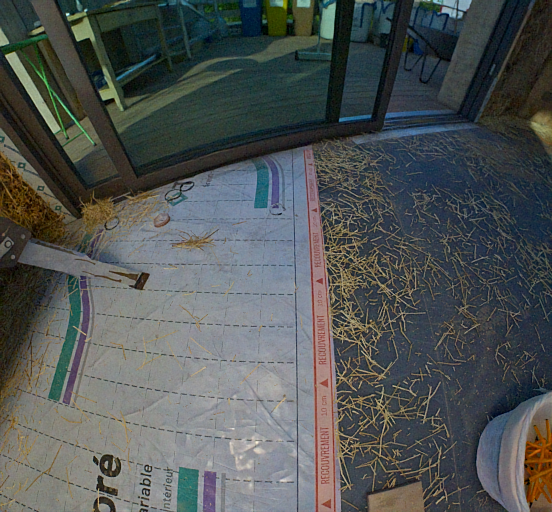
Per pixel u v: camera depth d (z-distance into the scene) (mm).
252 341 622
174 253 782
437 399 520
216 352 601
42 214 774
